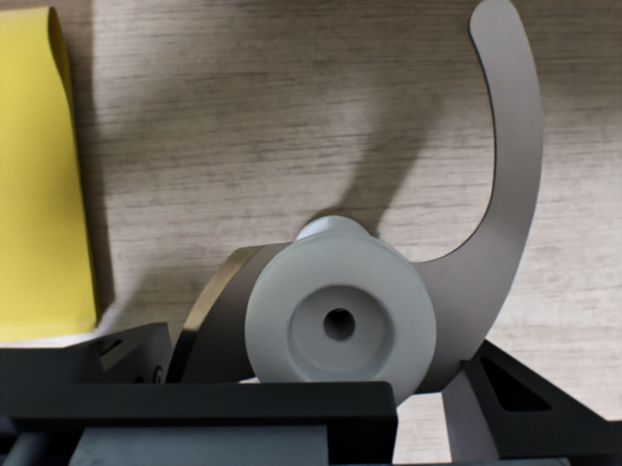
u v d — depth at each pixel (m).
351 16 0.237
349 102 0.240
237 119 0.242
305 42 0.238
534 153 0.111
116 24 0.240
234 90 0.241
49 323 0.240
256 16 0.238
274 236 0.245
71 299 0.239
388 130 0.240
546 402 0.107
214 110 0.242
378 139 0.240
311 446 0.072
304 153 0.242
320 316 0.116
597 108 0.236
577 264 0.241
